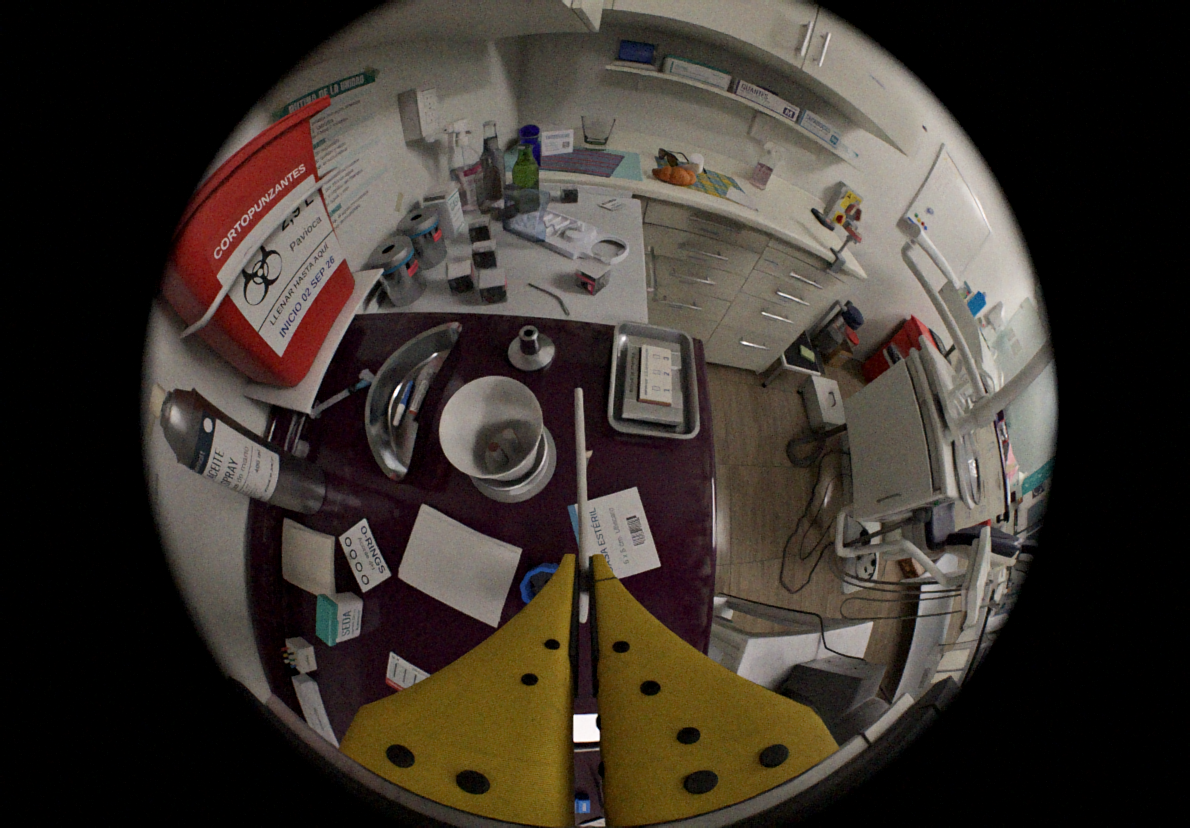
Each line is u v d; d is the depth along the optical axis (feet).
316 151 0.379
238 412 0.424
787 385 4.791
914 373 1.939
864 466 2.586
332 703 0.274
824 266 2.432
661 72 1.505
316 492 0.611
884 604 2.932
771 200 2.440
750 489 3.875
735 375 4.712
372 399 0.737
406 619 0.559
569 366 0.957
